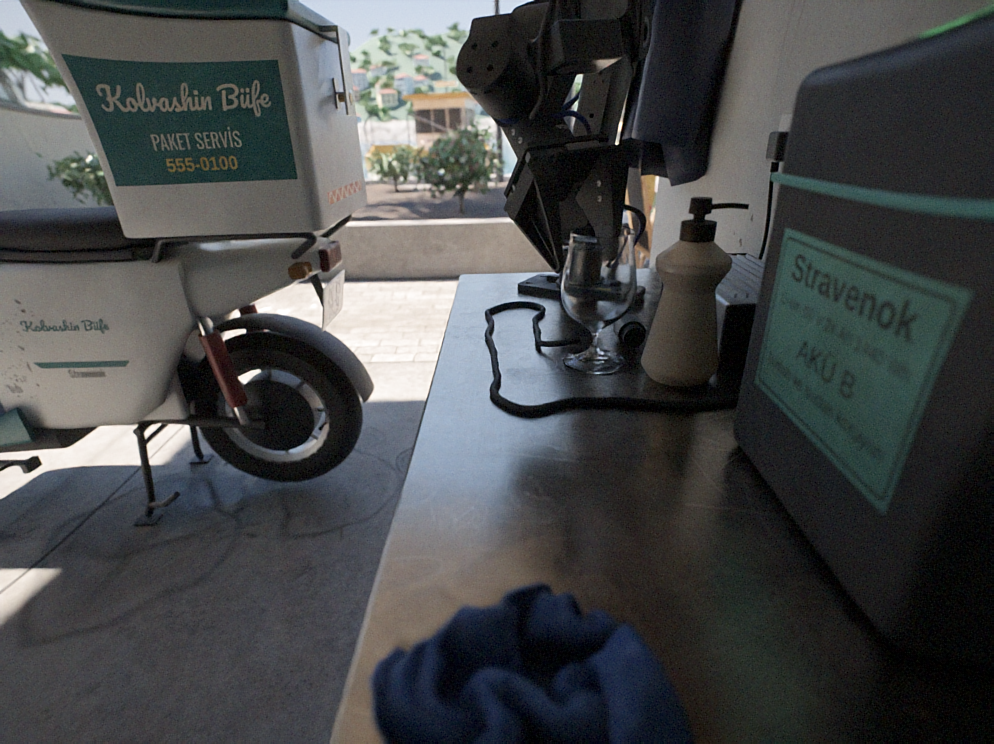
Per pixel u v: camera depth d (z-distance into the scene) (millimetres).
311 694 1030
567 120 4064
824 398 311
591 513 370
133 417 1352
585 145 550
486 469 420
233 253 1254
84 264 1198
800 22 770
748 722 240
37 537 1466
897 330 251
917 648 260
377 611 301
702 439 451
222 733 968
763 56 869
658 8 1005
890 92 259
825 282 307
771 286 371
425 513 375
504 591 311
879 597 268
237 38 946
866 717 243
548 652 265
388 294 3504
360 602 1226
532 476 410
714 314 518
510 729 202
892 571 259
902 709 247
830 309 303
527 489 395
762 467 389
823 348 311
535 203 560
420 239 3714
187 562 1358
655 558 331
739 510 369
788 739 233
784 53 807
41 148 4925
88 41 960
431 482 407
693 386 540
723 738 234
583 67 504
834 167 297
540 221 568
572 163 557
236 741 955
